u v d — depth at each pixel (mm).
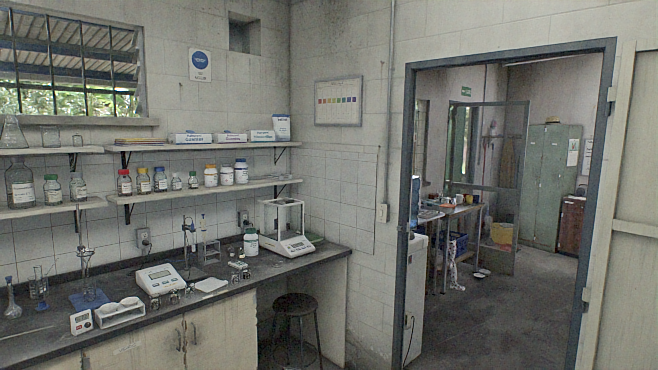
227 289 1817
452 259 3985
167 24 2086
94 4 1825
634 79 1325
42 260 1790
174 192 2068
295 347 2843
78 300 1639
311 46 2567
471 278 4217
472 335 3045
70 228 1859
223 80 2375
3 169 1646
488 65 5314
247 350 1945
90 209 1914
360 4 2232
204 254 2304
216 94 2352
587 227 1517
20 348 1305
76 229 1875
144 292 1767
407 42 2029
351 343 2566
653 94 1284
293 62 2717
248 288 1878
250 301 1922
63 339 1367
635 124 1333
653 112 1288
